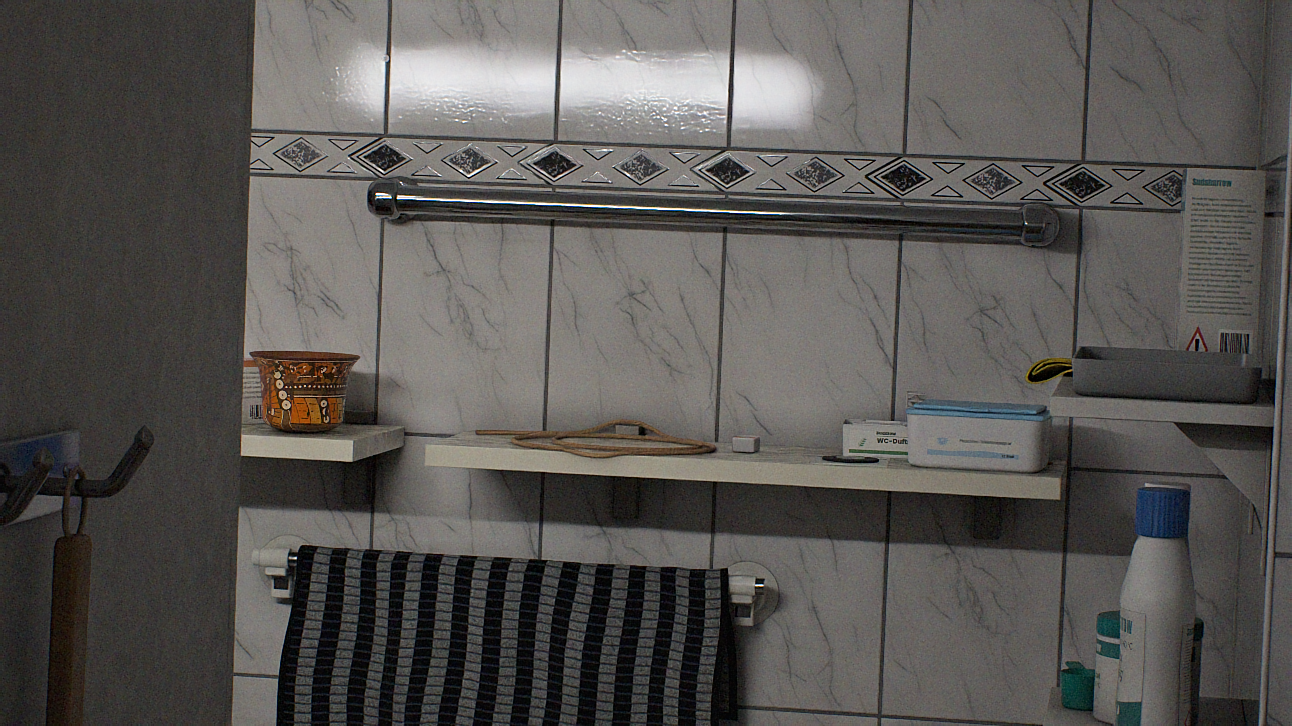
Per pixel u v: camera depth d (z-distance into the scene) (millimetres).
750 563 3748
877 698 3737
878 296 3714
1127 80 3657
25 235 1506
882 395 3719
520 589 3717
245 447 3578
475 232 3785
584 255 3766
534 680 3727
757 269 3735
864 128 3707
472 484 3800
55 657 1515
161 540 1739
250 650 3853
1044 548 3698
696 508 3759
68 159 1561
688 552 3763
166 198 1718
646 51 3743
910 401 3661
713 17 3728
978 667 3717
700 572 3691
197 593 1876
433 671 3730
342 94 3802
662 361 3757
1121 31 3656
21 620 1526
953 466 3494
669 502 3764
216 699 1925
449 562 3734
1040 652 3704
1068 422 3687
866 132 3707
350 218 3808
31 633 1541
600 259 3763
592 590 3705
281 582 3807
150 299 1699
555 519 3786
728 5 3725
